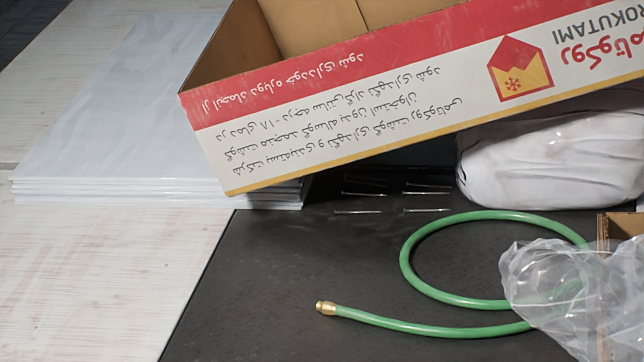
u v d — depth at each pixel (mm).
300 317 1493
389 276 1555
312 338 1453
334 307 1481
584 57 1501
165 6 2461
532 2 1479
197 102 1609
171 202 1745
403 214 1684
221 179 1655
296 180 1699
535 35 1497
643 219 1304
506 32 1501
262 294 1542
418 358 1404
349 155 1610
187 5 2456
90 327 1510
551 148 1609
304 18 1961
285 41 1984
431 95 1554
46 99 2113
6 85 2180
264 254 1624
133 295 1564
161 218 1728
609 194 1625
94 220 1738
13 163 1920
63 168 1783
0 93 2151
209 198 1736
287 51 1991
